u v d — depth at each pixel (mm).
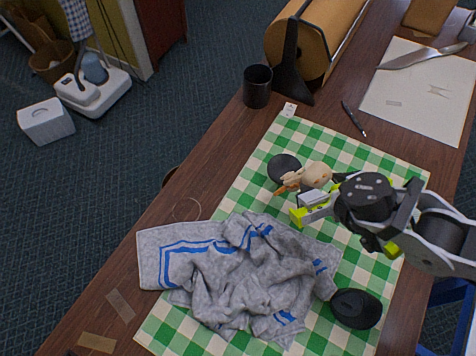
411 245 390
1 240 1712
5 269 1635
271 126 901
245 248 693
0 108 2187
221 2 2801
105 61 2113
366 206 401
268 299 611
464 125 902
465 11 1170
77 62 1823
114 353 620
